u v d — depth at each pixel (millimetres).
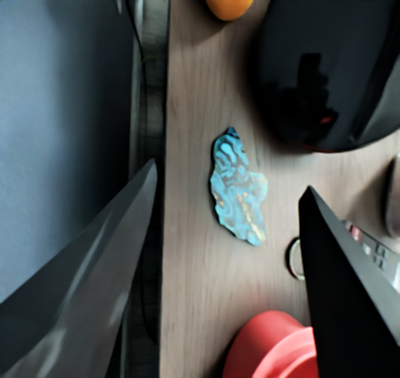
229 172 185
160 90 804
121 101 506
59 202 209
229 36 200
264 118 205
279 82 169
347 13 136
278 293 198
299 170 211
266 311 194
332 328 64
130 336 729
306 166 214
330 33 143
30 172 161
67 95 219
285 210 205
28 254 161
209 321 180
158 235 772
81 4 248
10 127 138
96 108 316
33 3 158
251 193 190
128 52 584
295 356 136
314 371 199
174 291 174
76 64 239
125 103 561
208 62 193
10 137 138
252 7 208
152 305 753
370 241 211
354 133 160
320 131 170
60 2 199
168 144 179
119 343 581
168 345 170
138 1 685
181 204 179
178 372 171
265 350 153
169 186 178
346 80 149
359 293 54
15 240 146
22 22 147
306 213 80
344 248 60
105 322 62
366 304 52
